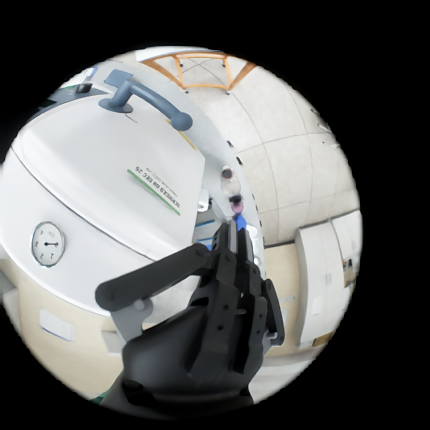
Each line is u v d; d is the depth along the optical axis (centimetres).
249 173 93.3
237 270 6.9
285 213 111.1
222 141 20.1
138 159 8.5
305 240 94.6
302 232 103.5
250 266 5.8
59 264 5.6
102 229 9.6
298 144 31.2
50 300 20.5
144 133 9.6
